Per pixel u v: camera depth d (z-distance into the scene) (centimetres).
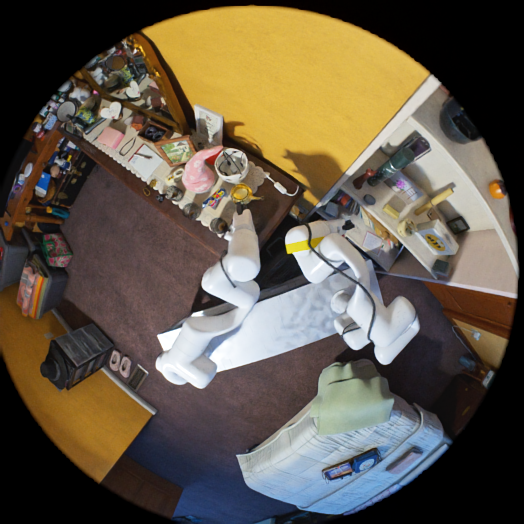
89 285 193.9
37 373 119.0
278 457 130.5
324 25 19.2
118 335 194.0
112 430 136.4
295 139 67.4
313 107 45.5
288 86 42.6
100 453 106.0
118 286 191.1
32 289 148.4
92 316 195.6
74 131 97.2
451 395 158.7
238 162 99.6
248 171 95.5
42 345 147.3
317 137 57.9
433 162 56.7
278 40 28.0
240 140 98.3
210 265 183.9
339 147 55.3
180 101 86.9
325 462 123.9
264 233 102.3
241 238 57.0
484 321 109.4
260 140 85.3
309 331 120.2
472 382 162.6
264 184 101.1
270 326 121.5
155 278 187.9
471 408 118.7
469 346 165.6
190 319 60.5
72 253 192.1
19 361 108.9
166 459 201.3
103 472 91.0
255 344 122.6
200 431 194.1
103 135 99.7
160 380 193.3
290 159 85.4
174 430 196.4
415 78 18.9
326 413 123.8
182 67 54.1
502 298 72.2
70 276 195.7
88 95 97.0
